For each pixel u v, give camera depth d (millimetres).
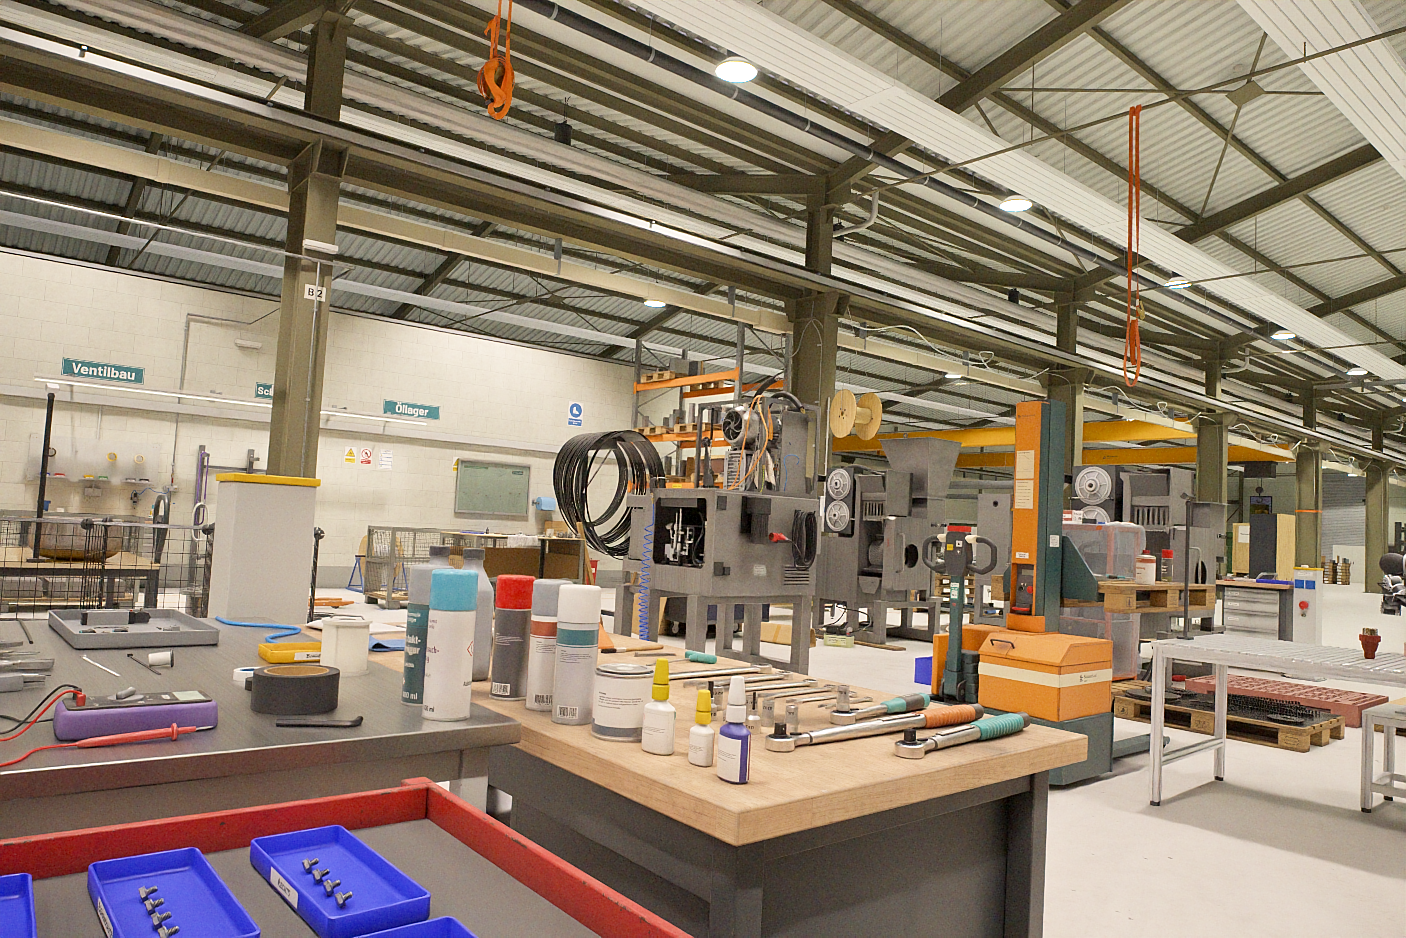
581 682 1352
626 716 1261
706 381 14760
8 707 1160
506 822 2376
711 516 6141
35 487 11039
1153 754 4244
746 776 1083
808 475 14142
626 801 1213
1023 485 4931
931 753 1285
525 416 15355
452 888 818
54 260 11177
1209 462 23874
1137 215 10306
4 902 723
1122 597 4782
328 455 13292
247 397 12602
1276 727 5616
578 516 10641
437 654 1240
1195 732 5978
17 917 699
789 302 14585
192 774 1002
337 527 13360
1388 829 3990
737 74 10943
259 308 12715
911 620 10720
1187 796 4408
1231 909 3019
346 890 793
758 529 6227
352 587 13179
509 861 861
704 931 1130
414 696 1318
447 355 14486
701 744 1151
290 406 9017
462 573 1252
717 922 1045
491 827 893
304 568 2385
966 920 1384
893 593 10470
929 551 10111
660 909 1199
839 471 10470
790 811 1031
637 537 6838
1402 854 3653
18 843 772
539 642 1438
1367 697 6780
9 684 1249
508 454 15145
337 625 1525
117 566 3788
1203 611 7878
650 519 6659
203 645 1757
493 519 14955
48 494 11123
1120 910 2976
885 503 9877
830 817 1073
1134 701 6301
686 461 16328
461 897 800
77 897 749
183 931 696
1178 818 4036
